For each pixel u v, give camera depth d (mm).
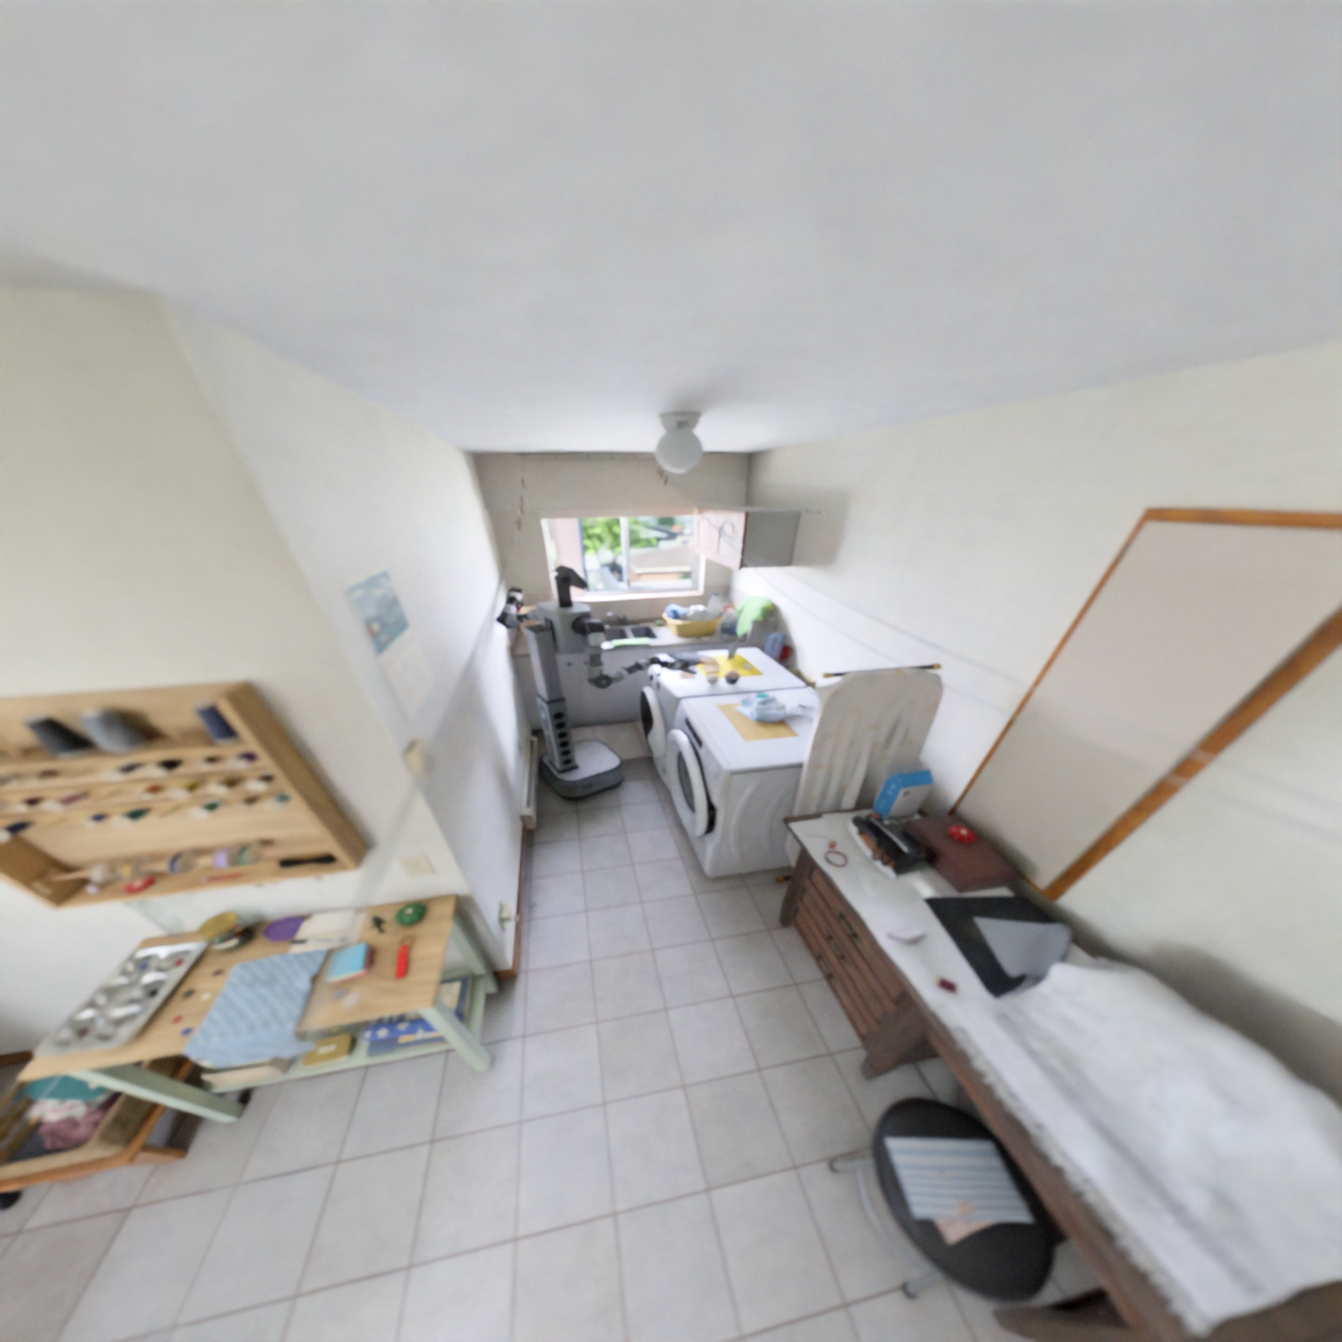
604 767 2717
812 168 328
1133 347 773
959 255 455
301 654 808
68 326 518
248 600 736
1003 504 1349
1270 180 349
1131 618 1056
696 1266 1099
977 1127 1054
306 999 1065
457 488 2070
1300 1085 742
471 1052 1348
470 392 1045
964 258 462
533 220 386
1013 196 363
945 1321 1021
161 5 213
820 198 362
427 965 1142
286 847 1041
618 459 2782
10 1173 1076
